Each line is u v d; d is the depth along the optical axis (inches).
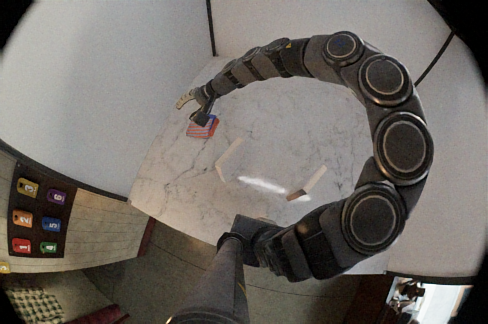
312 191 25.03
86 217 21.58
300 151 27.61
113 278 42.88
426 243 10.18
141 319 36.83
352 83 3.72
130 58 15.00
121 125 19.06
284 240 6.02
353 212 3.40
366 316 25.42
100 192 17.18
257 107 31.13
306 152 27.55
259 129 29.21
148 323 36.47
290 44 5.65
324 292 42.38
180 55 25.55
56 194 13.13
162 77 23.90
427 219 12.01
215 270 5.11
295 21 22.34
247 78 9.72
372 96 2.99
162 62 21.88
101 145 16.22
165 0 13.07
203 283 3.87
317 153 27.48
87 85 10.52
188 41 25.35
